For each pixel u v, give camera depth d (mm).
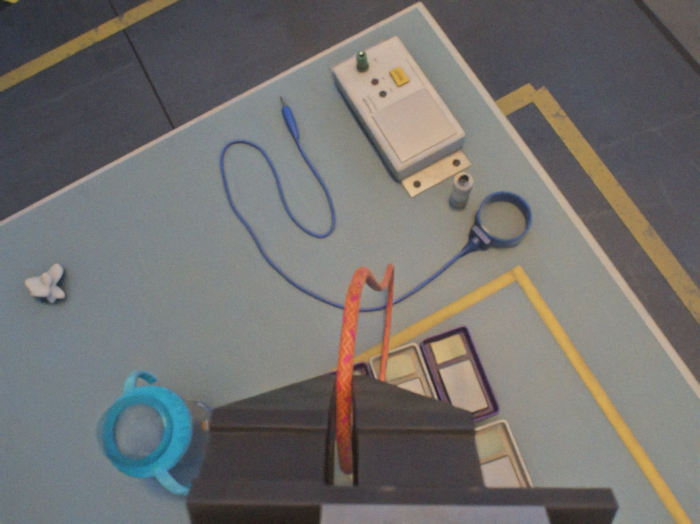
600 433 546
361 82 641
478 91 664
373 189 639
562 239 603
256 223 640
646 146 1444
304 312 607
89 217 662
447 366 569
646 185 1416
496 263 602
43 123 1635
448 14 1608
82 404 602
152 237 648
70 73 1675
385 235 622
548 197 617
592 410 553
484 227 614
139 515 565
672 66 1499
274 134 670
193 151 673
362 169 647
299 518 105
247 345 603
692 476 528
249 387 590
